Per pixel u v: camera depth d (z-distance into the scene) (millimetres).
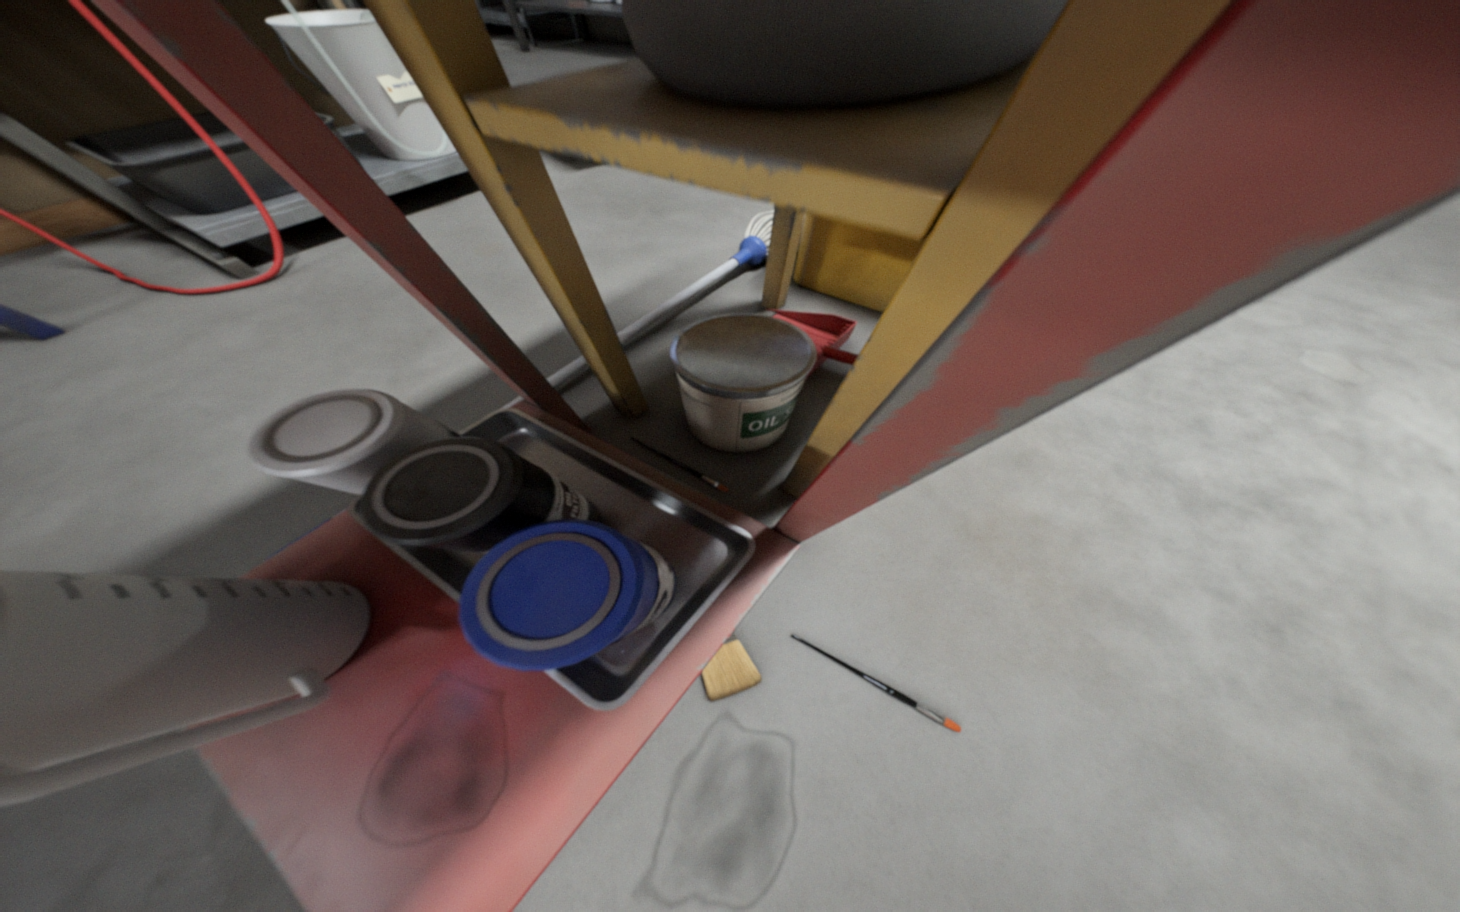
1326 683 374
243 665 227
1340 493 496
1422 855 306
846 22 140
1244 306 52
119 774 339
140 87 864
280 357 661
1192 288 53
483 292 773
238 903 294
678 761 342
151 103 885
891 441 125
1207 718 359
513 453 220
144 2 139
